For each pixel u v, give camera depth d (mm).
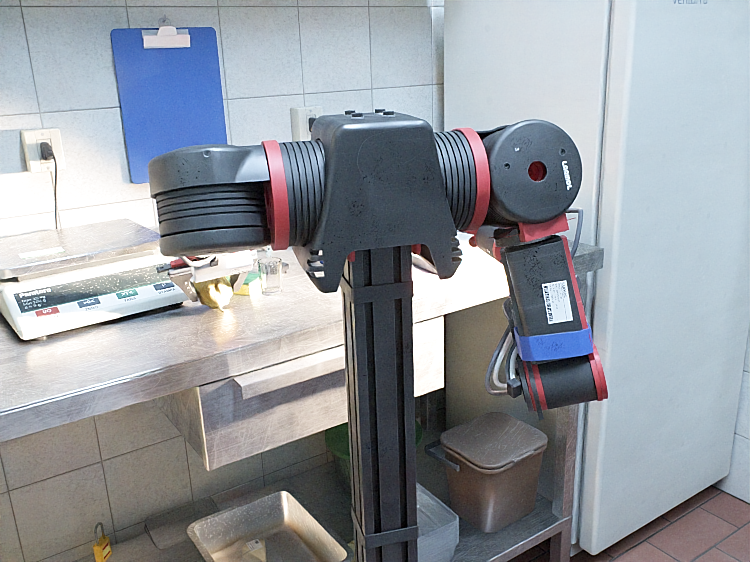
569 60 1525
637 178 1506
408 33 1864
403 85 1895
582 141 1540
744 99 1660
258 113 1684
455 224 693
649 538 1948
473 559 1601
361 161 627
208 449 1092
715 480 2042
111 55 1473
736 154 1697
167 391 1024
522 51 1629
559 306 710
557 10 1524
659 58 1452
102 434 1658
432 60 1930
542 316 714
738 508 2058
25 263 1165
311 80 1740
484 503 1651
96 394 966
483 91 1761
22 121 1410
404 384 734
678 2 1443
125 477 1717
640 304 1623
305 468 2020
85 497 1672
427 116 1964
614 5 1409
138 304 1193
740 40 1595
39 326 1104
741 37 1594
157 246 1284
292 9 1670
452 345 2081
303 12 1686
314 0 1695
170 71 1534
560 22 1524
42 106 1424
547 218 690
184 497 1821
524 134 679
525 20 1603
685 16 1467
